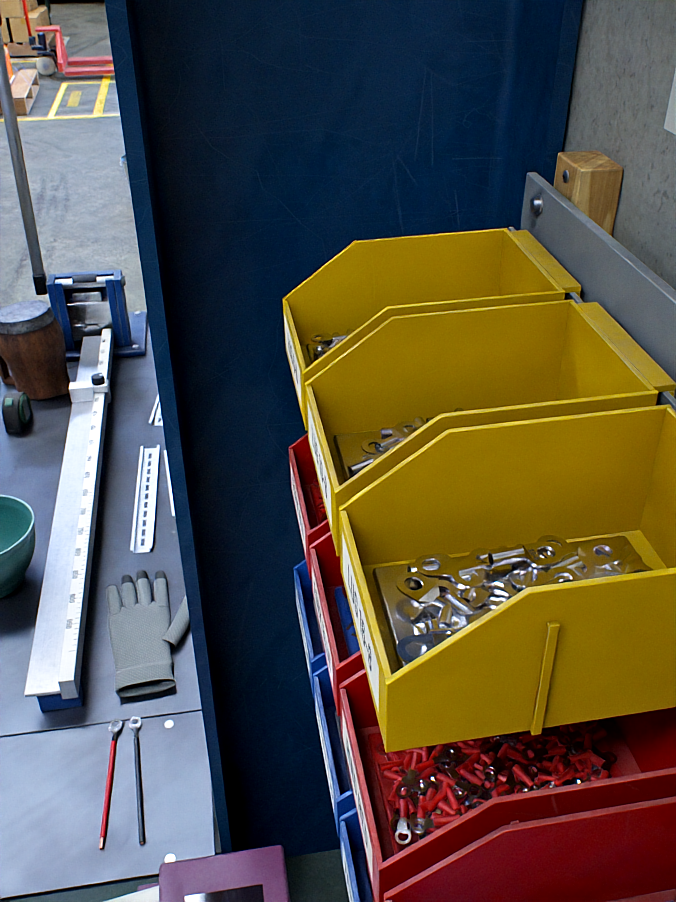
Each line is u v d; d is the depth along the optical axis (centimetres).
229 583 88.7
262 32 60.8
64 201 558.7
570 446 39.6
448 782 44.3
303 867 96.6
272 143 65.1
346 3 60.7
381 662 32.1
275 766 106.5
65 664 112.6
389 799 43.6
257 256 69.8
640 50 49.8
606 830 36.7
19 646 123.8
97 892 94.4
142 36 59.5
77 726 112.5
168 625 125.1
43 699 113.0
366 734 48.0
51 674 113.3
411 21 62.0
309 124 64.8
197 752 109.1
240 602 90.4
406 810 43.1
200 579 83.2
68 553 133.0
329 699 64.1
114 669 120.2
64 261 476.0
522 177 65.2
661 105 48.1
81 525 135.9
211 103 62.8
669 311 42.1
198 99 62.6
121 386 184.4
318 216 68.8
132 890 94.5
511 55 64.1
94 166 621.5
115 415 174.8
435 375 49.9
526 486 40.5
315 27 61.2
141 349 195.2
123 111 54.6
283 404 77.9
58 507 142.4
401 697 31.7
